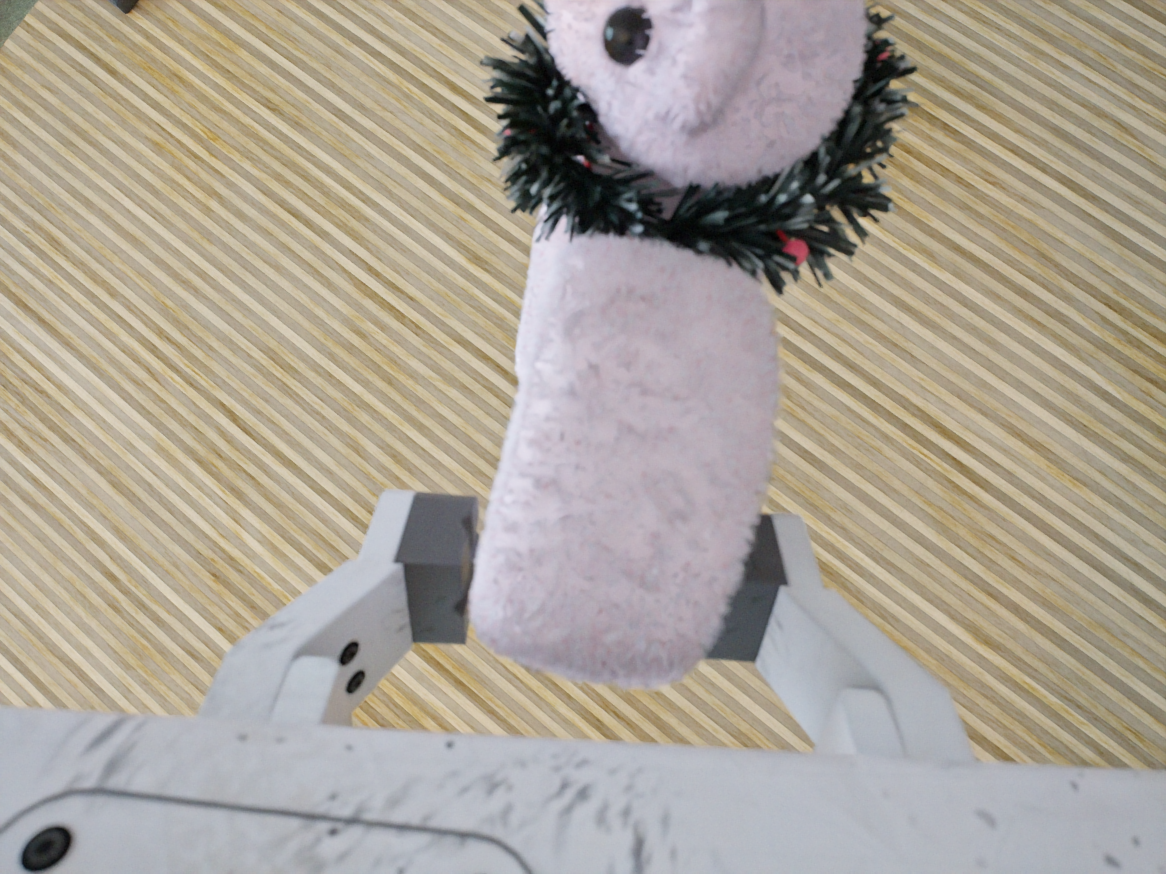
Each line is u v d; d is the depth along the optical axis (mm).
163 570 499
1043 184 463
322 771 72
